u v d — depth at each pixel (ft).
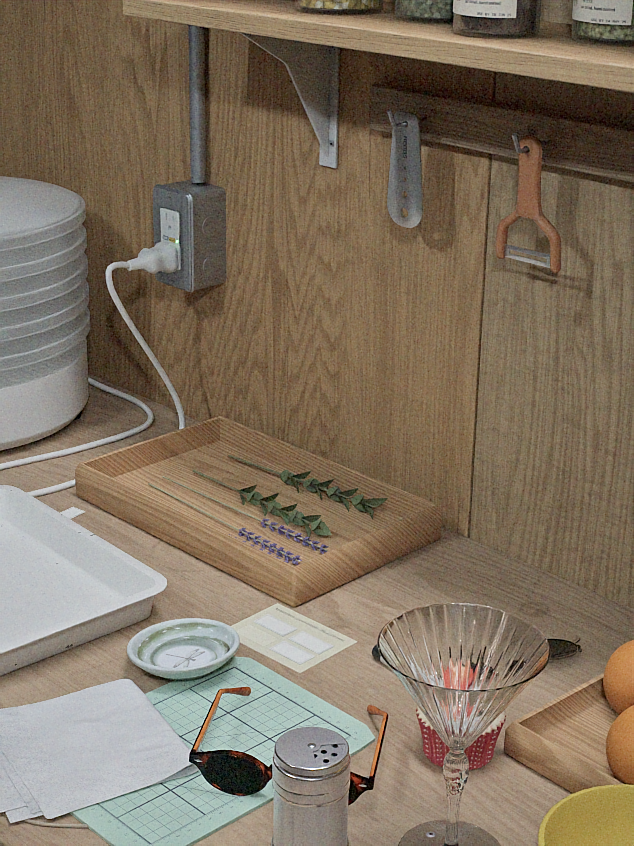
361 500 5.031
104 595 4.500
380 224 4.857
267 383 5.495
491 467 4.769
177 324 5.811
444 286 4.718
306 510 5.037
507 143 4.314
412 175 4.506
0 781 3.590
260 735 3.803
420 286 4.796
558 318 4.412
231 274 5.488
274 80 5.052
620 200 4.142
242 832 3.445
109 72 5.722
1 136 6.404
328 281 5.110
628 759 3.456
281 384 5.437
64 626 4.102
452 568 4.709
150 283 5.874
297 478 5.209
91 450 5.563
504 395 4.649
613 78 3.397
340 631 4.327
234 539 4.592
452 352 4.766
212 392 5.757
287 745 3.222
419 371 4.898
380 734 3.683
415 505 4.909
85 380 5.800
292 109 5.023
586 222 4.247
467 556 4.789
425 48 3.789
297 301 5.255
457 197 4.582
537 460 4.616
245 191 5.310
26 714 3.834
